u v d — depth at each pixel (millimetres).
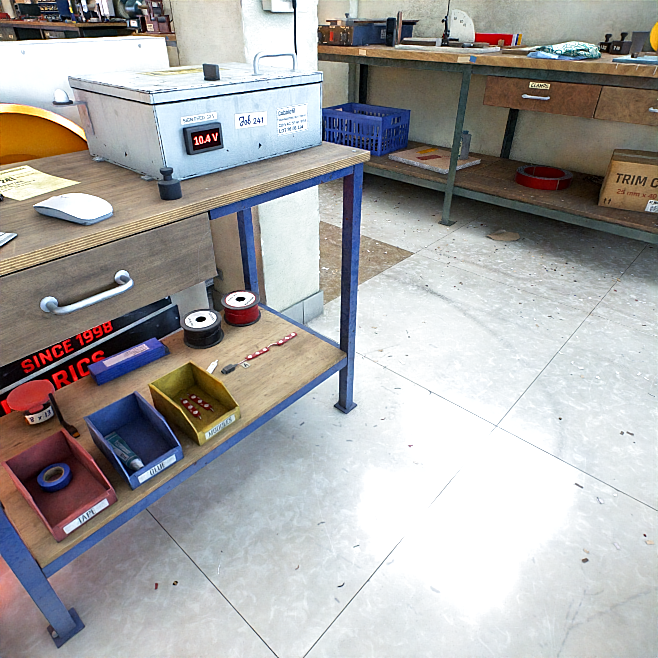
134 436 988
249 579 956
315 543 1020
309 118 956
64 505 850
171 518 1069
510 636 870
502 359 1561
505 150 2795
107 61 1146
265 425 1310
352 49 2447
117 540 1025
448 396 1410
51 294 600
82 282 624
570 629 880
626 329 1710
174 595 929
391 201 2848
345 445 1250
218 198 734
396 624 886
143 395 1099
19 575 740
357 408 1367
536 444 1255
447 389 1437
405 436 1278
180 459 941
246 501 1107
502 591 937
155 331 1547
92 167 861
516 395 1415
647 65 1681
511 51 2074
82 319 644
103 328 1386
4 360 589
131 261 665
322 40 2557
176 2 1234
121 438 979
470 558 994
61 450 924
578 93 1886
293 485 1145
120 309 682
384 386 1447
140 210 678
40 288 587
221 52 1199
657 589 942
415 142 3135
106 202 660
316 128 981
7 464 849
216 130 795
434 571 970
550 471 1182
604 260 2183
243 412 1053
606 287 1970
